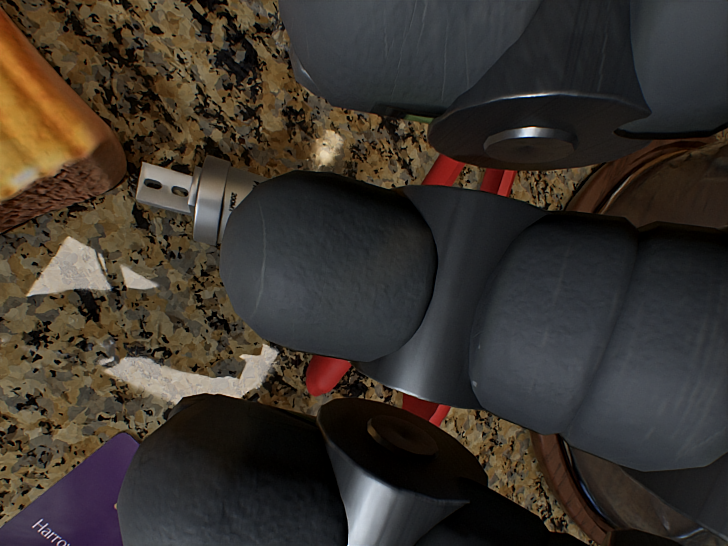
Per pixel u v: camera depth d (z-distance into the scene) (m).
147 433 0.132
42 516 0.121
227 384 0.141
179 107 0.130
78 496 0.124
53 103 0.100
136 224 0.127
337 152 0.152
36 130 0.099
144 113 0.126
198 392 0.137
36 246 0.117
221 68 0.135
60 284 0.120
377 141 0.158
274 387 0.148
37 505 0.120
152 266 0.130
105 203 0.124
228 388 0.141
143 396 0.131
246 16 0.137
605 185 0.186
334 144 0.152
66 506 0.123
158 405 0.133
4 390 0.116
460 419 0.182
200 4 0.131
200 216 0.111
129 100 0.125
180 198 0.117
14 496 0.119
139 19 0.125
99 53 0.121
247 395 0.144
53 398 0.121
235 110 0.137
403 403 0.166
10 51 0.097
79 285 0.122
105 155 0.109
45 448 0.121
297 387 0.151
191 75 0.131
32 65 0.099
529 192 0.191
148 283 0.129
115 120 0.123
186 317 0.134
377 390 0.164
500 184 0.156
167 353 0.133
